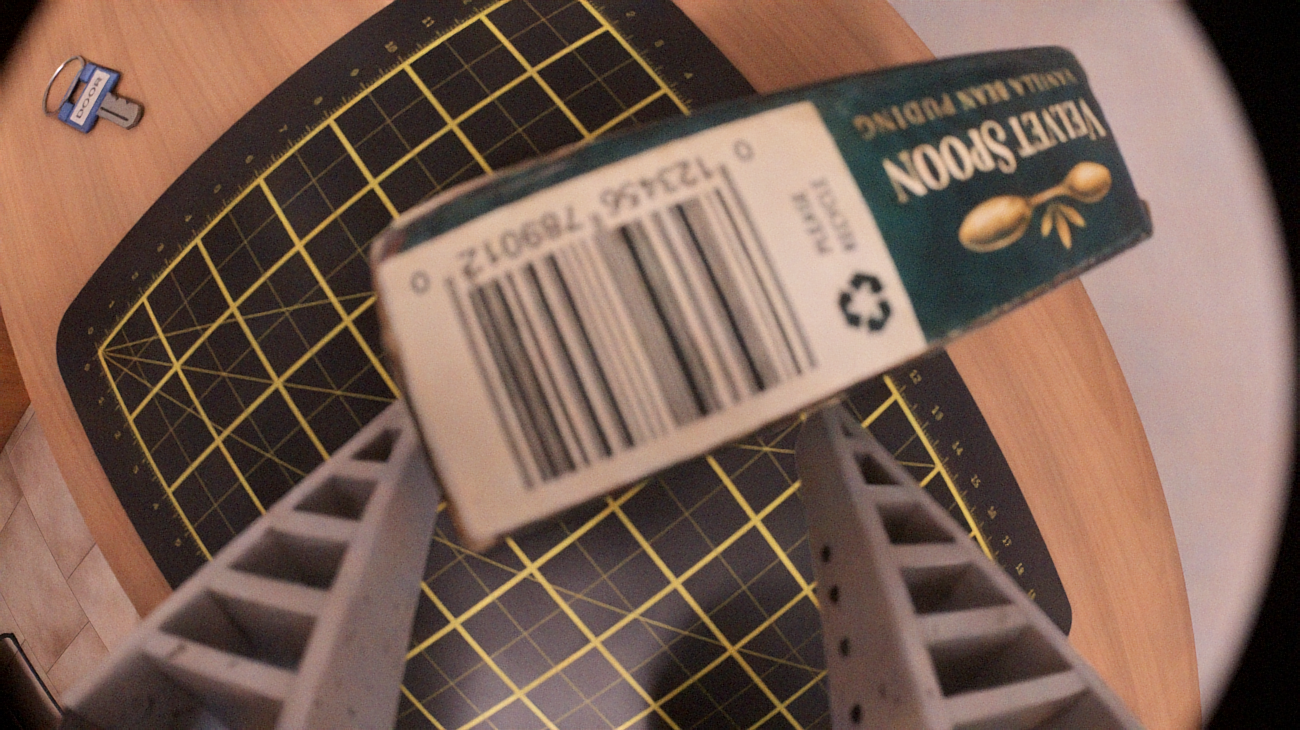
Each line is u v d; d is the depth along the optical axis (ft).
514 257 0.198
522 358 0.196
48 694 2.716
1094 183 0.208
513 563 0.477
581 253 0.198
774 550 0.492
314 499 0.237
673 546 0.487
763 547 0.492
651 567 0.485
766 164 0.201
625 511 0.484
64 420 0.454
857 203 0.201
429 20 0.480
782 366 0.197
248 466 0.462
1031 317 0.527
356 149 0.474
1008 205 0.203
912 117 0.204
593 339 0.196
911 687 0.168
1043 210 0.205
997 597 0.200
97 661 2.830
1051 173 0.206
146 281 0.456
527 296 0.197
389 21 0.477
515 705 0.475
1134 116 0.384
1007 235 0.203
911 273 0.200
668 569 0.486
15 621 2.754
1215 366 0.432
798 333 0.198
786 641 0.492
